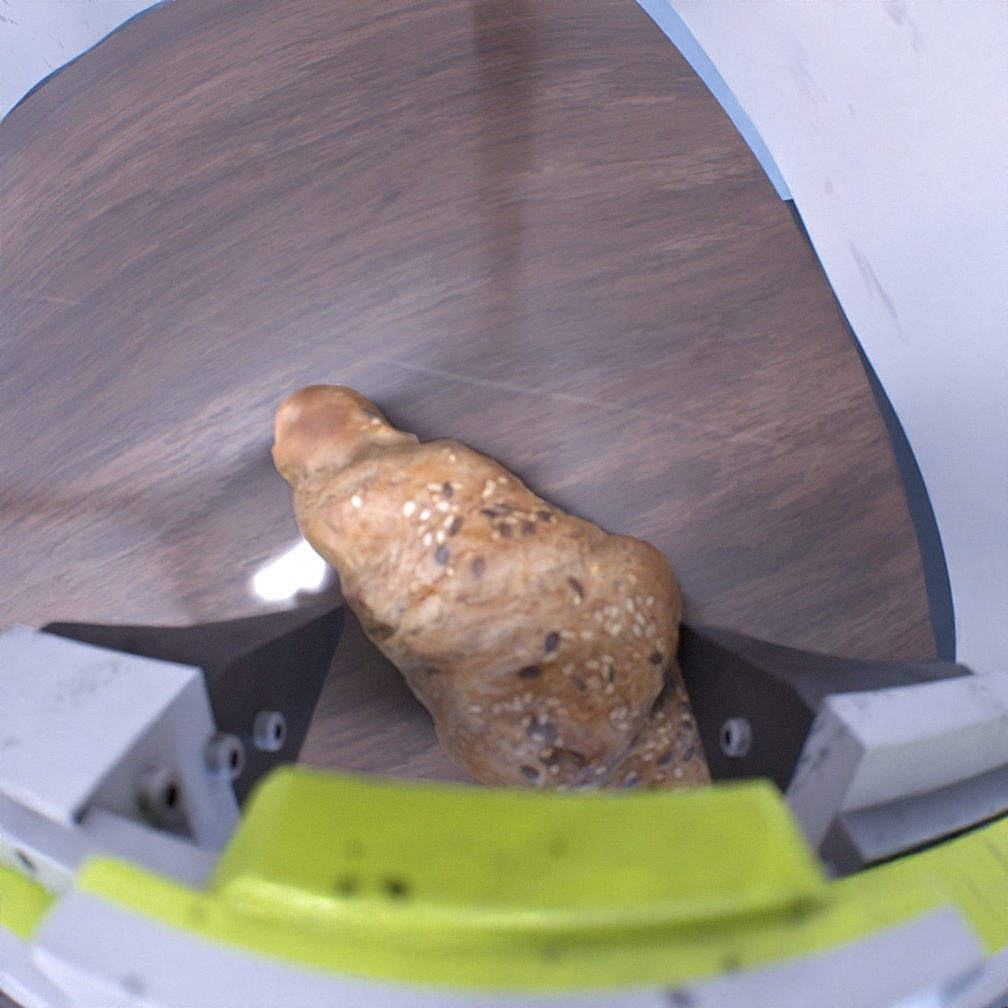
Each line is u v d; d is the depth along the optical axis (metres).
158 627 0.074
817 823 0.051
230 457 0.140
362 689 0.140
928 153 0.081
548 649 0.093
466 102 0.143
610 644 0.095
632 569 0.104
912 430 0.139
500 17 0.144
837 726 0.052
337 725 0.139
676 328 0.142
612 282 0.142
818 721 0.056
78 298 0.140
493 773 0.101
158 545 0.139
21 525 0.138
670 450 0.142
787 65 0.112
